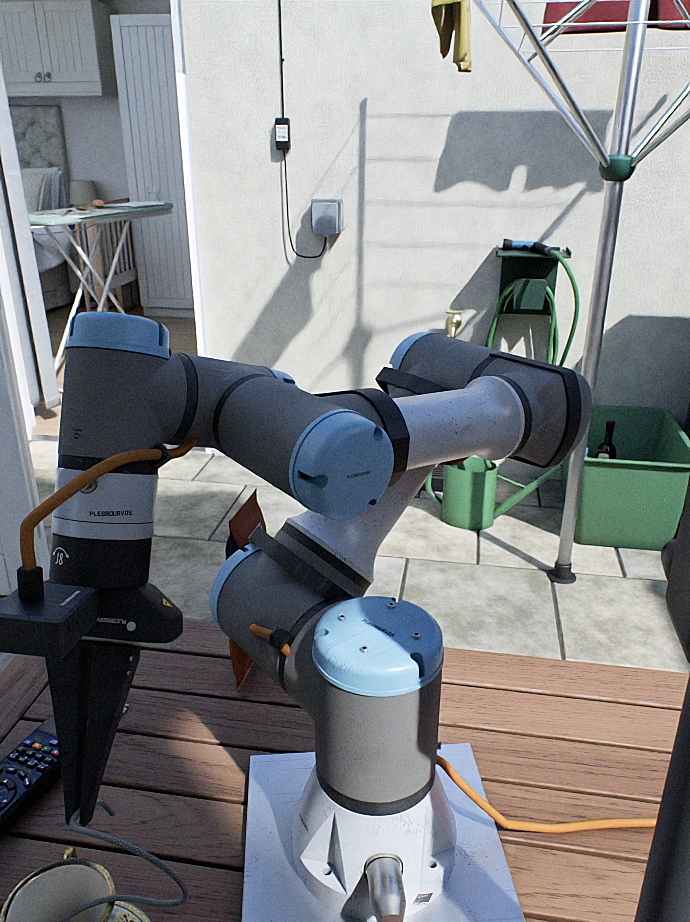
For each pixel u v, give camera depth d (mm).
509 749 700
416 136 2614
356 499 435
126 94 5132
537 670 803
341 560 588
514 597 2241
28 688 776
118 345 452
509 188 2629
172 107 5120
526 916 556
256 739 711
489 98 2530
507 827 596
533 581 2322
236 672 762
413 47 2509
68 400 459
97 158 5926
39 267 5498
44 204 5776
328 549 587
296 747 702
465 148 2602
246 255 2877
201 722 732
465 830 607
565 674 798
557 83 1667
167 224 5440
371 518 608
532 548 2510
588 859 594
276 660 554
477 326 2835
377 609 535
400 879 513
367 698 483
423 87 2551
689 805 355
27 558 398
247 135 2707
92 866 493
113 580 458
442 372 615
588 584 2307
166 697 764
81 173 5994
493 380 544
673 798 364
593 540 2513
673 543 431
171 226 5441
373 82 2571
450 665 811
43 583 427
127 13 5481
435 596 2245
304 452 418
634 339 2757
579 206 2613
